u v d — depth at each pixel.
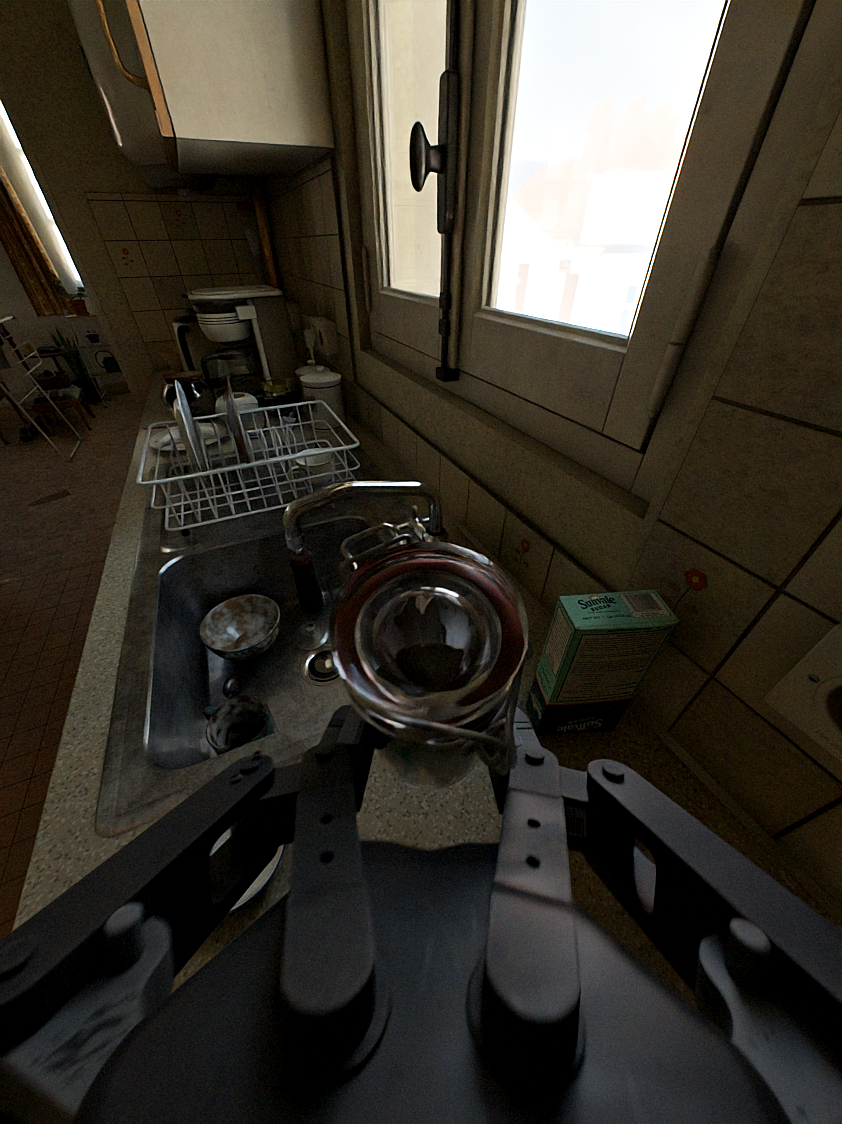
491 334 0.564
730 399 0.284
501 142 0.486
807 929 0.061
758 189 0.270
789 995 0.058
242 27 0.679
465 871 0.073
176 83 0.684
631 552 0.415
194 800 0.090
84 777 0.397
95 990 0.060
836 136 0.206
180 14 0.646
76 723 0.442
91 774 0.399
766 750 0.329
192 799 0.091
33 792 1.223
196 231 1.488
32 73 1.161
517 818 0.078
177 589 0.680
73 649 1.656
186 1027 0.051
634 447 0.406
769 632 0.302
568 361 0.453
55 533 2.327
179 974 0.289
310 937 0.054
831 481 0.246
